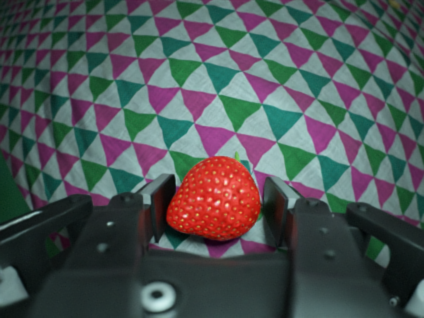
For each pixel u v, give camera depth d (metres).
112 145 0.130
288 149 0.126
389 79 0.134
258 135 0.128
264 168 0.126
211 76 0.125
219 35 0.138
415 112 0.131
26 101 0.135
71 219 0.053
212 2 0.143
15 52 0.143
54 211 0.050
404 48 0.138
